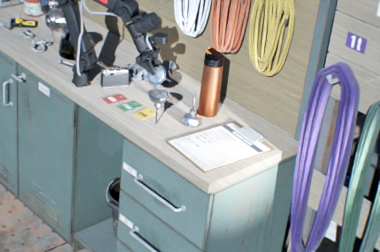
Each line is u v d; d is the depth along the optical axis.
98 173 3.300
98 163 3.273
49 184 3.358
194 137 2.760
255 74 2.913
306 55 2.706
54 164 3.278
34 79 3.207
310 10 2.639
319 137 2.712
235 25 2.833
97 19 3.563
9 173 3.613
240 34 2.915
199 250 2.696
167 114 2.897
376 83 2.442
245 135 2.803
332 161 2.565
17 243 3.429
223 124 2.865
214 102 2.879
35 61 3.171
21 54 3.215
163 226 2.815
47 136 3.258
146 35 2.828
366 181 2.545
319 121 2.575
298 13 2.681
